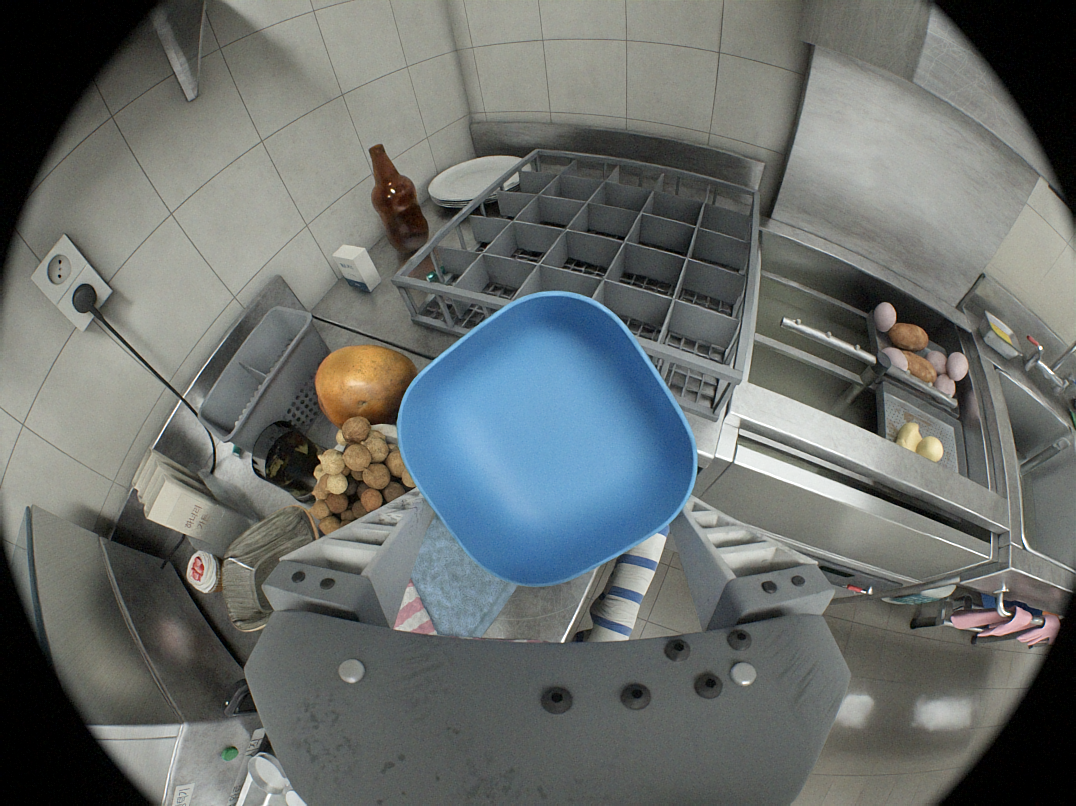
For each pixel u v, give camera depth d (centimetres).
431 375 13.7
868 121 38.1
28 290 12.4
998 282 41.1
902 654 75.9
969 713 46.0
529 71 66.2
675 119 64.3
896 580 51.2
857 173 48.2
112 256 24.5
